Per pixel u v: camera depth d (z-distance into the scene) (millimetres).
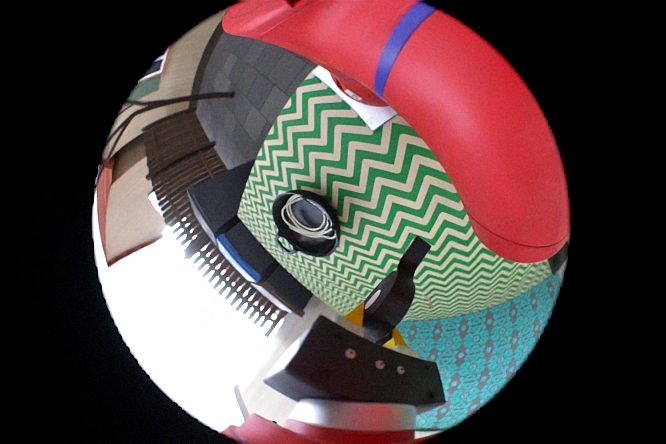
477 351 188
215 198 1089
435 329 515
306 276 882
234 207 1222
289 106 291
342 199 408
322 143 329
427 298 480
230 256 1075
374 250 470
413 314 633
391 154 274
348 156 323
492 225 53
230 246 1029
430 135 64
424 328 576
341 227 476
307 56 66
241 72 805
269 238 798
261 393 529
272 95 976
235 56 596
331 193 413
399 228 376
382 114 219
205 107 1362
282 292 1274
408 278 124
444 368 258
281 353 1081
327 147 331
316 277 818
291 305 1214
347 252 541
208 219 941
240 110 1211
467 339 299
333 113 268
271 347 1241
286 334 1369
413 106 53
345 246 525
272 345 1272
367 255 501
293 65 698
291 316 1678
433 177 254
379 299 108
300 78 788
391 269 488
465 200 78
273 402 417
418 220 333
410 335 602
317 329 55
